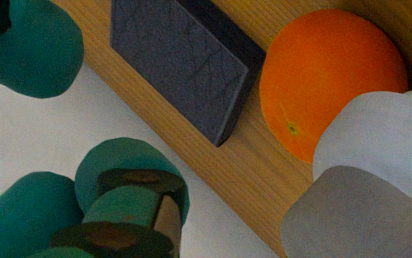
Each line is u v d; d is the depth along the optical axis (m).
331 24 0.297
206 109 0.454
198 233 0.597
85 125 0.592
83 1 0.503
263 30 0.376
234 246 0.601
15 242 0.172
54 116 0.588
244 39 0.389
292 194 0.489
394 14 0.302
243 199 0.554
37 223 0.173
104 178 0.147
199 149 0.544
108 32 0.510
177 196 0.146
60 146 0.585
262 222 0.560
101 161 0.160
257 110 0.440
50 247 0.113
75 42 0.173
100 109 0.597
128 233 0.119
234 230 0.603
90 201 0.155
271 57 0.309
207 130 0.476
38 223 0.173
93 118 0.595
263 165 0.488
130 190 0.140
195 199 0.601
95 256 0.110
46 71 0.170
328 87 0.291
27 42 0.163
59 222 0.175
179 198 0.147
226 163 0.528
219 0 0.385
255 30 0.381
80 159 0.587
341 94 0.292
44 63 0.168
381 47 0.296
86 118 0.594
